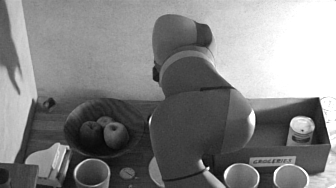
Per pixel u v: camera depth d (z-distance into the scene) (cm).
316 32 210.8
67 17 209.0
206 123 143.5
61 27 211.7
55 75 225.7
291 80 224.8
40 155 202.9
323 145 202.1
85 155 204.9
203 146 144.8
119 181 206.9
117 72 224.1
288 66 220.7
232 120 144.8
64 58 220.5
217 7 205.2
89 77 226.0
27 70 216.3
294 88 227.3
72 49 217.8
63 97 232.6
